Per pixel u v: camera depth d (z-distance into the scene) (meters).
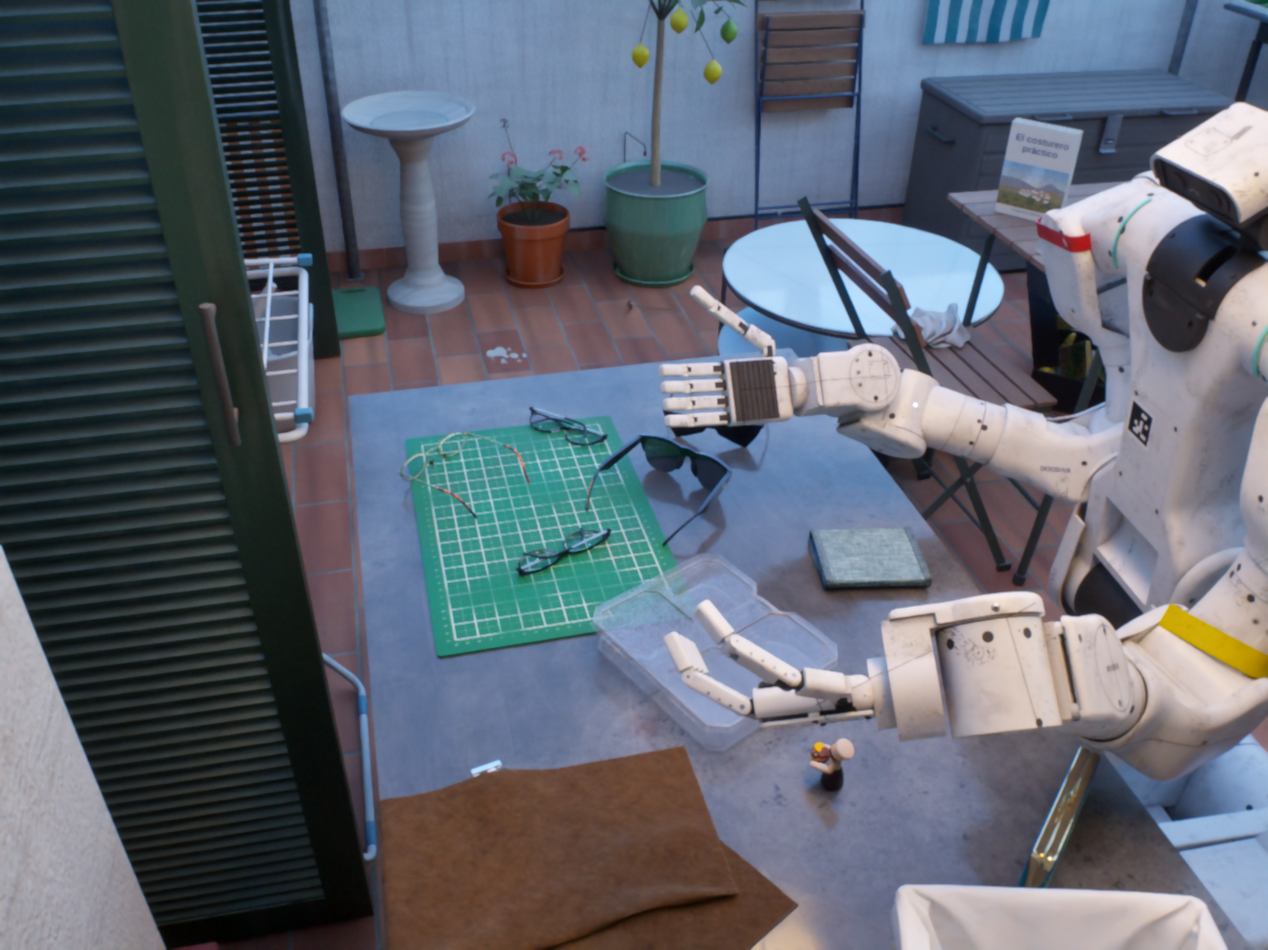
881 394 1.325
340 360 3.343
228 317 1.152
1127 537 1.293
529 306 3.667
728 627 0.742
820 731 1.115
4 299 1.102
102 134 1.040
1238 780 1.585
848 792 1.051
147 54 0.992
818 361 1.308
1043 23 3.949
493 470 1.489
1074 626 0.769
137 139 1.044
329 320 3.277
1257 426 0.934
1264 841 1.474
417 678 1.169
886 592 1.296
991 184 3.706
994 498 2.795
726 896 0.953
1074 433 1.352
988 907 0.796
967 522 2.709
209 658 1.418
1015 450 1.345
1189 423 1.088
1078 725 0.813
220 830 1.600
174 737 1.477
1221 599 0.988
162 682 1.419
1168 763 0.947
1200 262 1.036
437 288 3.635
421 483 1.461
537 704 1.141
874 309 2.753
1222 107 3.738
